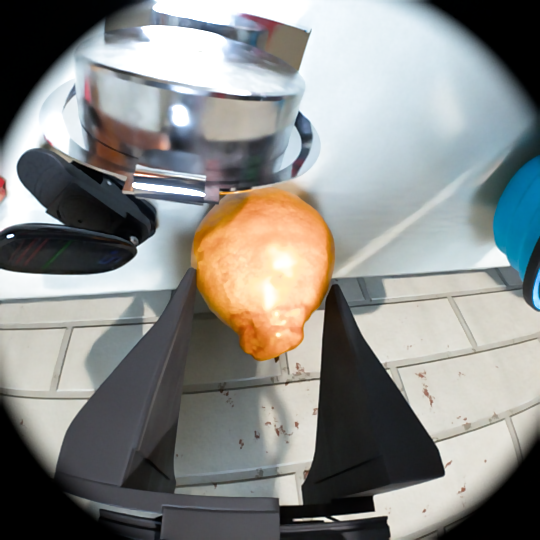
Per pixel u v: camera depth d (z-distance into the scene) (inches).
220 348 10.50
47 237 3.12
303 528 2.49
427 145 5.15
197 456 8.19
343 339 4.19
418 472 2.80
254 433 8.78
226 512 2.32
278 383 9.87
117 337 10.37
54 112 2.03
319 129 4.66
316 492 4.73
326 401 4.64
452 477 8.14
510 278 14.10
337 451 4.01
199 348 10.43
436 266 8.86
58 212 4.28
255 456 8.35
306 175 5.40
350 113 4.49
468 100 4.42
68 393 8.85
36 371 9.12
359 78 4.03
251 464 8.20
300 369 10.25
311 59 3.74
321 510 3.92
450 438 8.97
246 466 8.15
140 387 2.96
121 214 4.53
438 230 7.35
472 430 9.15
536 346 11.50
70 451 2.31
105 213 4.42
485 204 6.72
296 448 8.59
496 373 10.60
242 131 1.98
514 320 12.36
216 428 8.77
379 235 7.19
